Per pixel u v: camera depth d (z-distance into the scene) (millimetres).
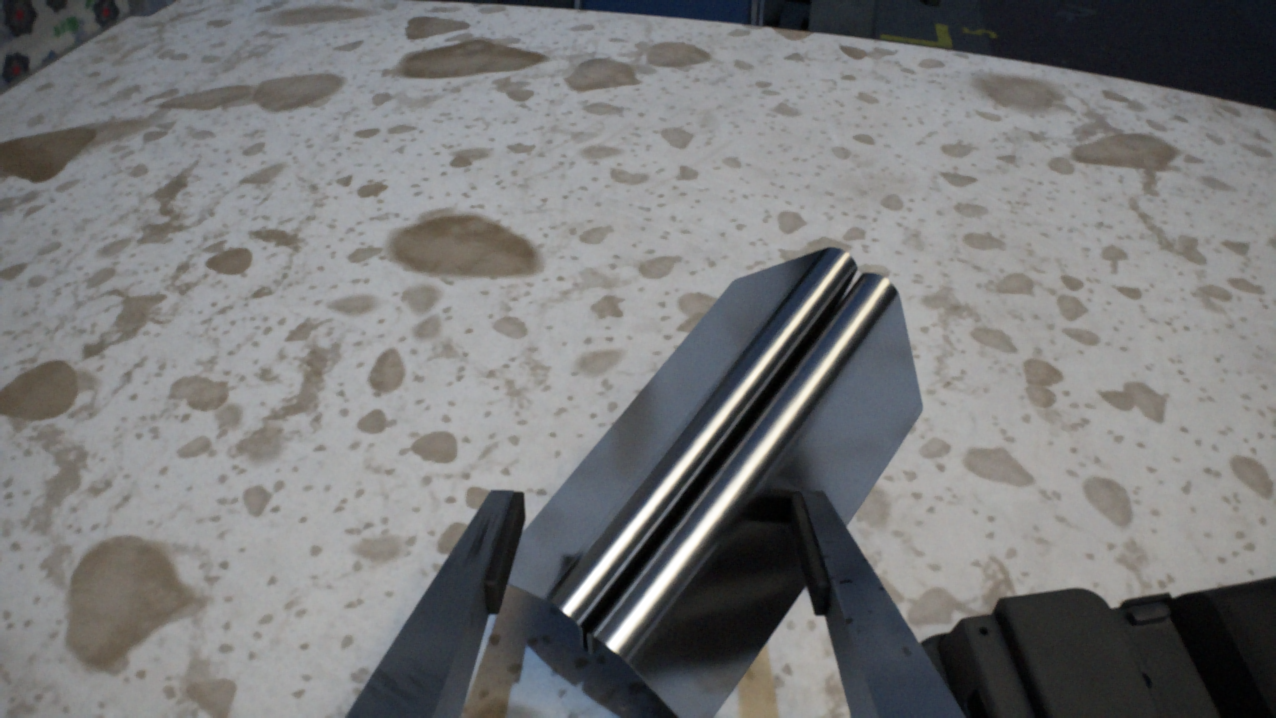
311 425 265
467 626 125
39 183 387
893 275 328
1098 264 337
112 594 216
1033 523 238
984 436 264
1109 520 238
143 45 524
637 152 399
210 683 198
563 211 359
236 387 278
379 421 267
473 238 344
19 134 431
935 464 255
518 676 203
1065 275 330
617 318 306
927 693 107
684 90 452
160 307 311
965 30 2750
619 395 277
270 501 242
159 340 296
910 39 2657
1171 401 276
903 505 244
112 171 393
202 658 203
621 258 334
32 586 216
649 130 416
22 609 210
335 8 560
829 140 411
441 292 317
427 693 108
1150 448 260
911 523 239
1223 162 414
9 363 286
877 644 118
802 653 209
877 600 129
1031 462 256
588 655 208
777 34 518
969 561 229
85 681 196
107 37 542
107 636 206
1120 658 168
